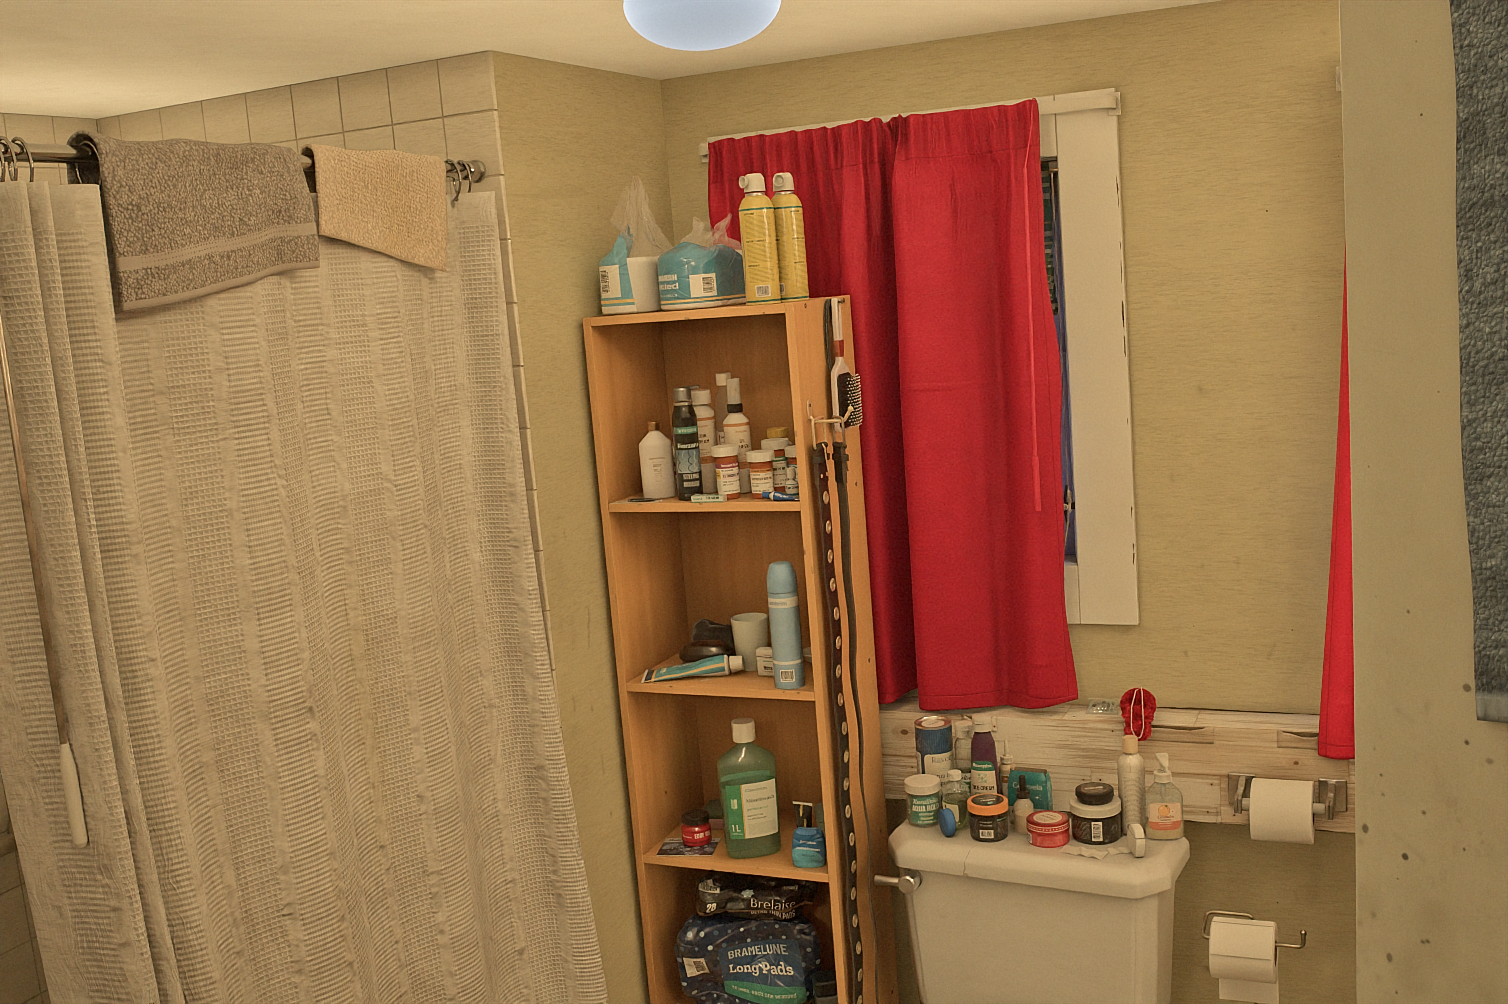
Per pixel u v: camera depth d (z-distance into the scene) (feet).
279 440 6.678
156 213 5.929
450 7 6.729
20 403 5.358
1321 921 8.963
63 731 5.462
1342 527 8.197
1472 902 3.562
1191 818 8.856
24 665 5.517
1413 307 3.459
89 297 5.581
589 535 8.925
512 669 8.371
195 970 5.978
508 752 8.410
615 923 9.157
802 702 9.591
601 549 9.054
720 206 9.466
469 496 8.179
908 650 9.569
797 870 8.810
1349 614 8.215
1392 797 3.707
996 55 8.871
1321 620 8.660
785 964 9.315
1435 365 3.436
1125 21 8.530
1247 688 8.908
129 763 5.632
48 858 5.619
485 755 8.295
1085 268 8.810
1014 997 8.653
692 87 9.722
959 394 9.018
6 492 5.431
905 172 8.893
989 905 8.592
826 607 8.584
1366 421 3.610
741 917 9.325
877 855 9.340
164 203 5.965
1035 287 8.707
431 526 7.760
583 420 8.875
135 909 5.592
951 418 9.032
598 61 8.762
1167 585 9.002
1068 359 8.949
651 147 9.689
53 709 5.519
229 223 6.338
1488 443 3.314
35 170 8.839
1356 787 3.792
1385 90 3.430
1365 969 3.850
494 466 8.177
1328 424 8.456
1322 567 8.606
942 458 9.065
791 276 8.471
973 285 8.949
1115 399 8.872
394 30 7.179
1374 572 3.655
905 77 9.124
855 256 9.057
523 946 8.490
